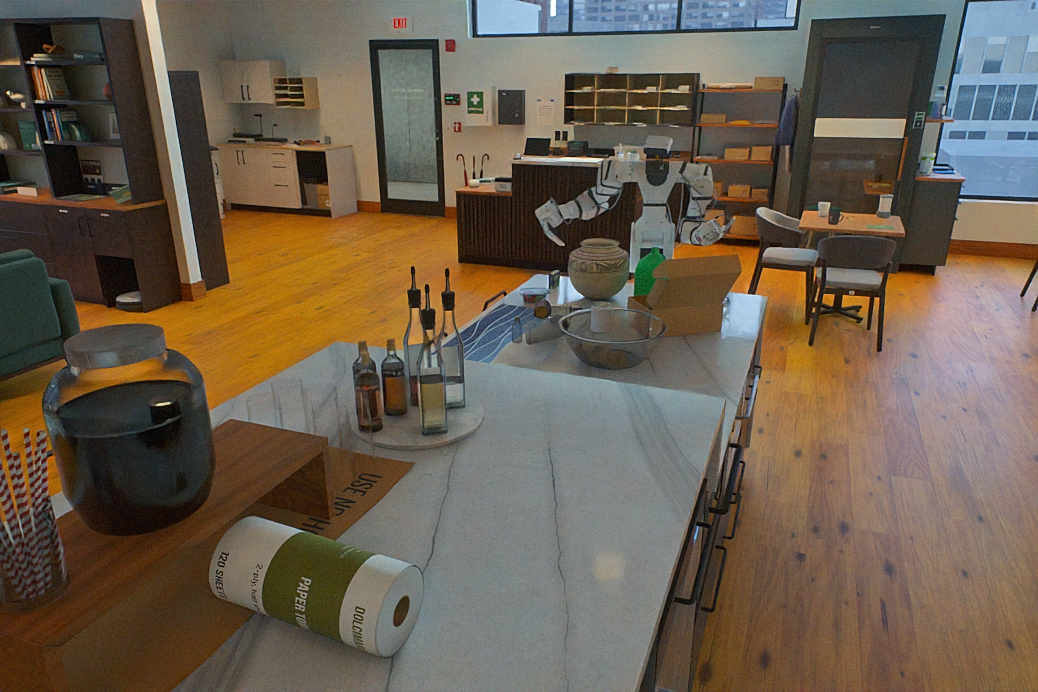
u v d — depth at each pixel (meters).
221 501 1.083
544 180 6.879
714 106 8.184
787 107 6.985
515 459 1.515
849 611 2.663
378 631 0.952
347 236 8.738
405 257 7.744
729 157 7.961
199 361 4.964
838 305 5.832
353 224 9.427
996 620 2.627
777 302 6.199
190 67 9.559
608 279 3.213
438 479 1.441
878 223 5.537
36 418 4.160
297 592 0.992
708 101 8.190
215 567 1.043
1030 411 4.217
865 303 6.163
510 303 3.283
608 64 8.453
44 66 5.748
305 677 0.974
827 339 5.342
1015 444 3.848
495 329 2.948
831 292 5.125
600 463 1.498
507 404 1.766
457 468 1.481
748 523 3.172
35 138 6.098
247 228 9.181
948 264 7.378
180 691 0.955
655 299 2.760
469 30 8.956
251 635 1.047
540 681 0.966
